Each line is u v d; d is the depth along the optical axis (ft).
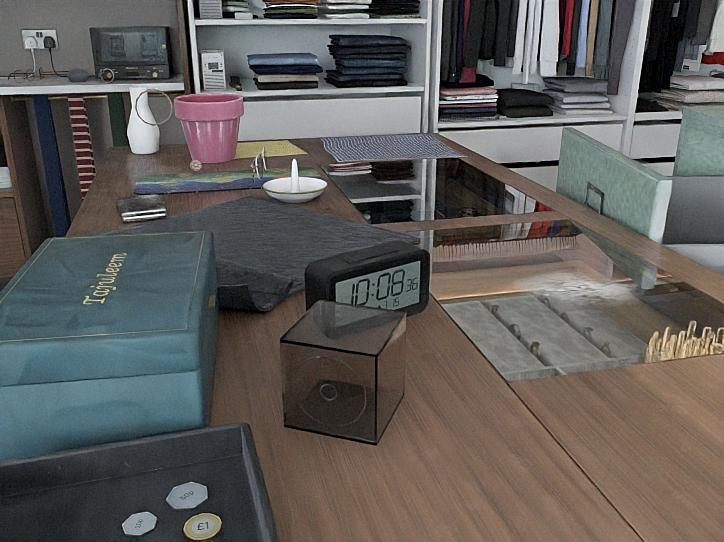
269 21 9.096
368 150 5.069
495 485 1.537
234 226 3.266
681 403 1.854
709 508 1.469
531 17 9.943
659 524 1.424
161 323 1.604
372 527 1.414
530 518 1.439
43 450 1.601
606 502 1.485
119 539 1.361
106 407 1.586
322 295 2.137
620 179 3.514
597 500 1.491
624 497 1.501
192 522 1.392
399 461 1.618
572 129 4.362
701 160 4.618
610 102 11.246
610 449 1.663
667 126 11.112
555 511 1.459
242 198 3.770
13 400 1.545
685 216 4.637
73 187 10.942
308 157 4.843
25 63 10.167
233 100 4.544
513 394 1.896
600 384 1.947
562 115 10.910
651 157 11.246
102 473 1.529
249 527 1.392
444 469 1.590
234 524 1.400
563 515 1.447
